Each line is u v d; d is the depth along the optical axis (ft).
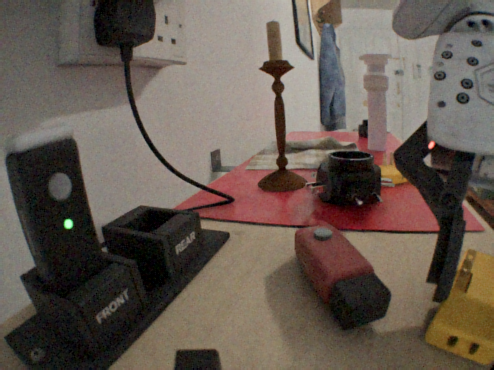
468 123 0.326
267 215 0.799
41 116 0.511
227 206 0.889
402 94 10.533
